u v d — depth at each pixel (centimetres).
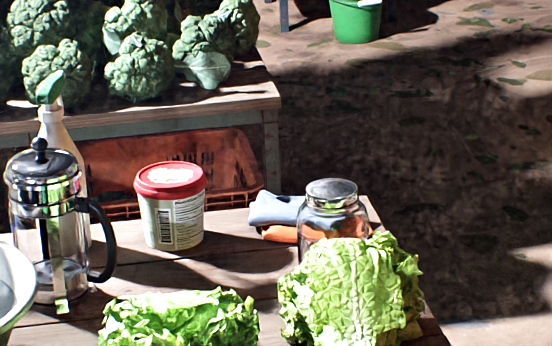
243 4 362.5
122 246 243.6
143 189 237.7
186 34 344.0
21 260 209.6
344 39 554.9
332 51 548.3
